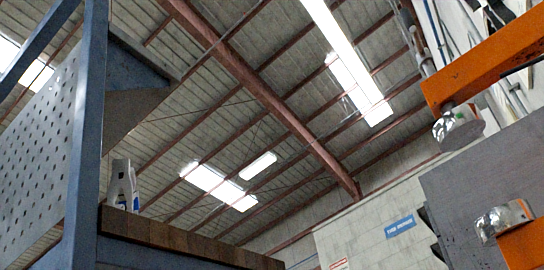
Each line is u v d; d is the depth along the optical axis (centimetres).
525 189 110.9
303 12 1013.5
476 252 113.8
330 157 1459.0
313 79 1198.5
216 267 90.2
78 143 71.6
